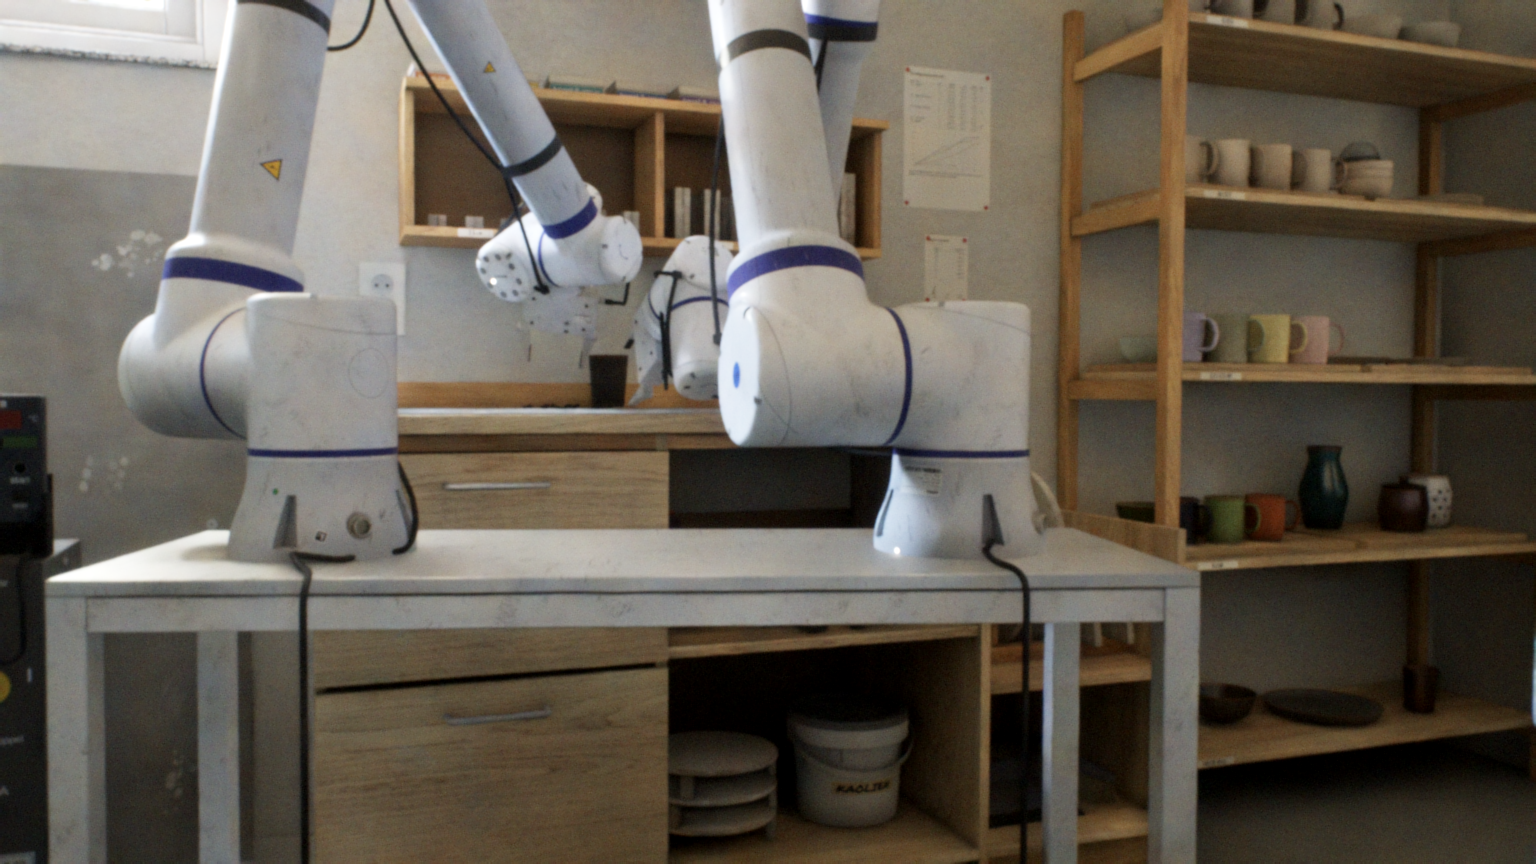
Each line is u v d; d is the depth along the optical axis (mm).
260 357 1283
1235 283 2880
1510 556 2841
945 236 2604
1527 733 2804
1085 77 2621
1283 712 2724
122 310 2032
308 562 1259
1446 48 2583
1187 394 2843
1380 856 2336
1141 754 2274
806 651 2512
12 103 1993
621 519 1794
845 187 2371
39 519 1384
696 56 2398
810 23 1591
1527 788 2744
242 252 1400
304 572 1172
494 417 1714
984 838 2054
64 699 1147
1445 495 2865
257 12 1450
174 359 1365
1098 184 2736
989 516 1344
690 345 1746
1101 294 2749
